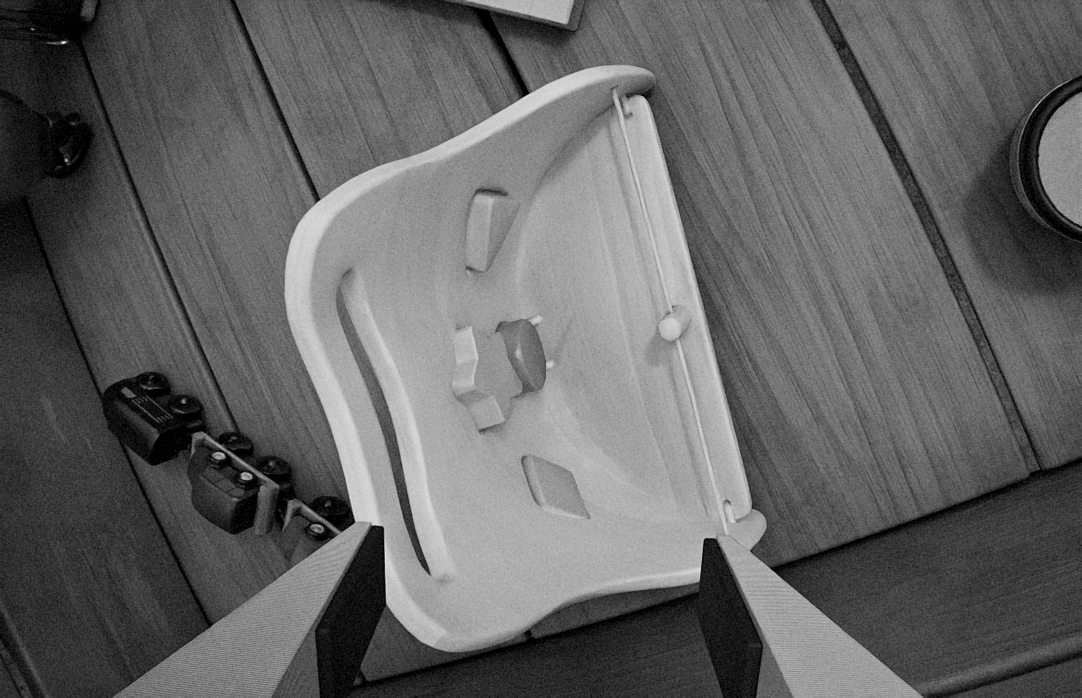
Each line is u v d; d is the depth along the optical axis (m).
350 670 0.100
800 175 0.315
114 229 0.465
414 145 0.375
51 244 0.494
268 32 0.395
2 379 0.438
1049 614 0.215
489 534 0.251
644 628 0.362
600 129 0.321
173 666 0.077
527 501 0.285
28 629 0.394
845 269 0.315
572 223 0.333
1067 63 0.270
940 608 0.252
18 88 0.483
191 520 0.487
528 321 0.328
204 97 0.419
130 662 0.439
